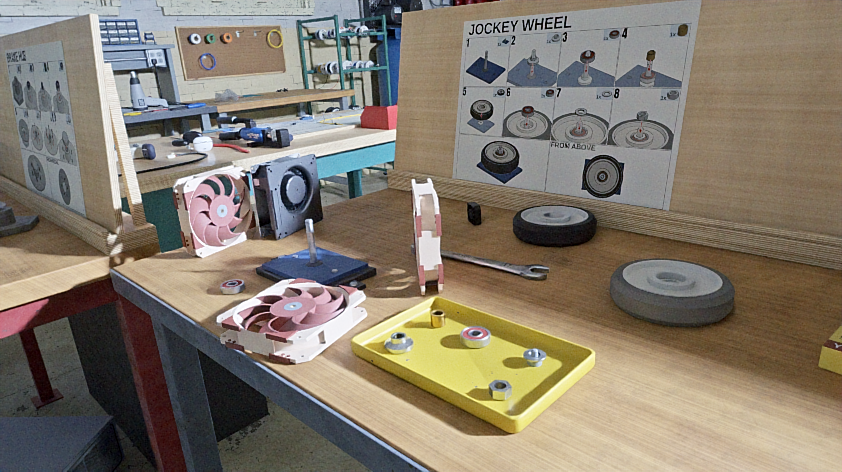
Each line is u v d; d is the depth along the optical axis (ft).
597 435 1.381
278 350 1.819
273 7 14.888
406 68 3.790
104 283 3.015
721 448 1.314
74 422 5.560
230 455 5.775
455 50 3.485
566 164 3.037
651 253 2.503
